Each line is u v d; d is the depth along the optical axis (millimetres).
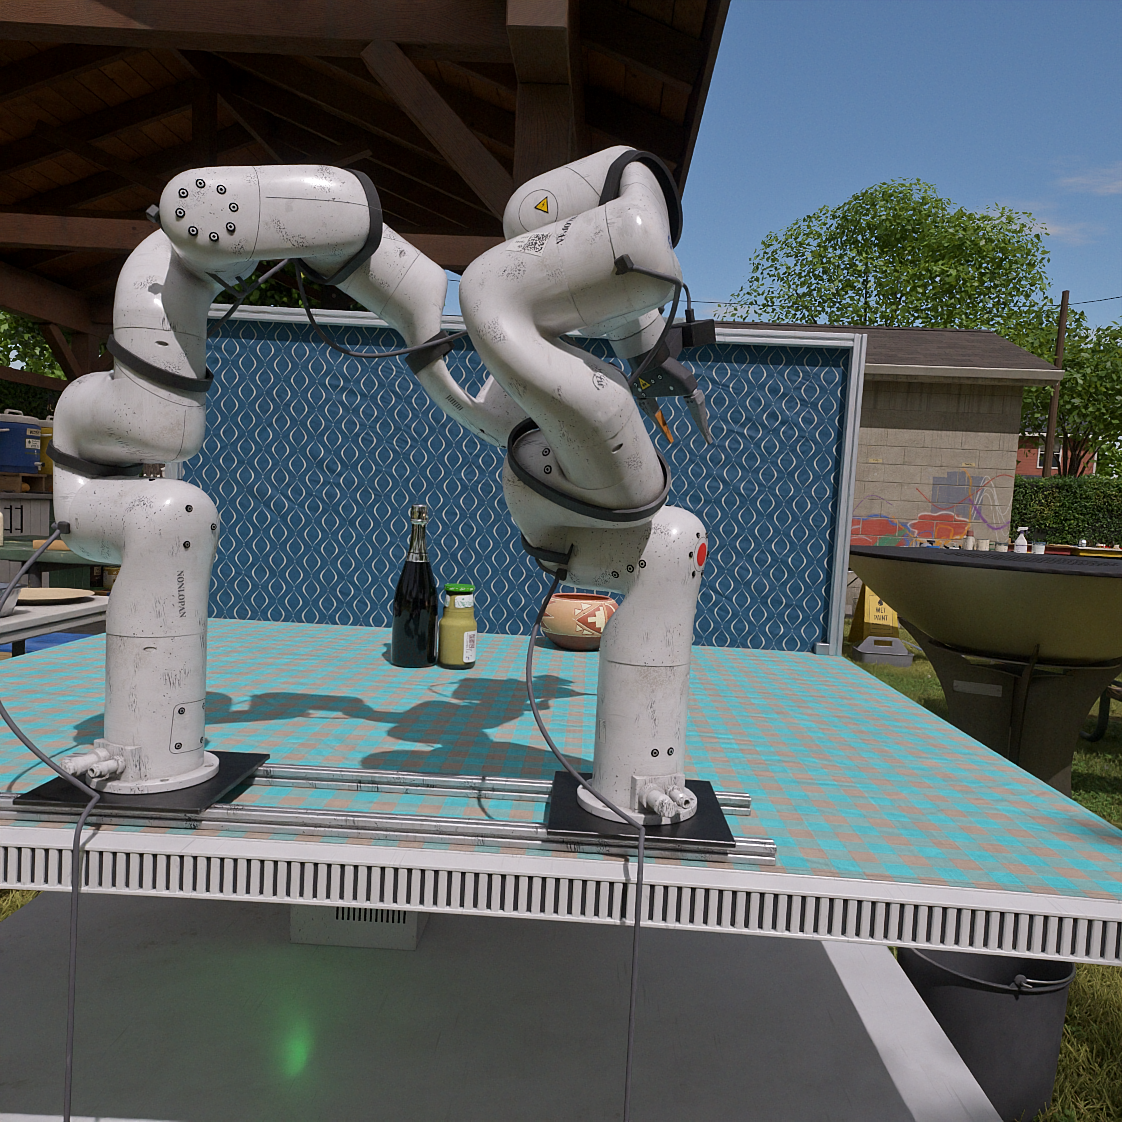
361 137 4425
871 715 1478
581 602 1909
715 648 2085
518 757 1132
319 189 824
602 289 670
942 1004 1539
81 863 812
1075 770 3611
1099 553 12144
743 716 1420
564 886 797
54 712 1242
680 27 2461
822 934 792
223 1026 1315
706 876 808
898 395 9745
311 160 4447
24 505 5433
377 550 2124
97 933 1564
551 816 857
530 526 851
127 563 859
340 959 1509
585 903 801
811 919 791
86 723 1194
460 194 4703
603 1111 1174
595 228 660
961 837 938
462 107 3589
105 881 813
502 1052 1283
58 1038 1277
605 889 796
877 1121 1189
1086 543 12678
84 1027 1303
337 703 1366
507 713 1357
